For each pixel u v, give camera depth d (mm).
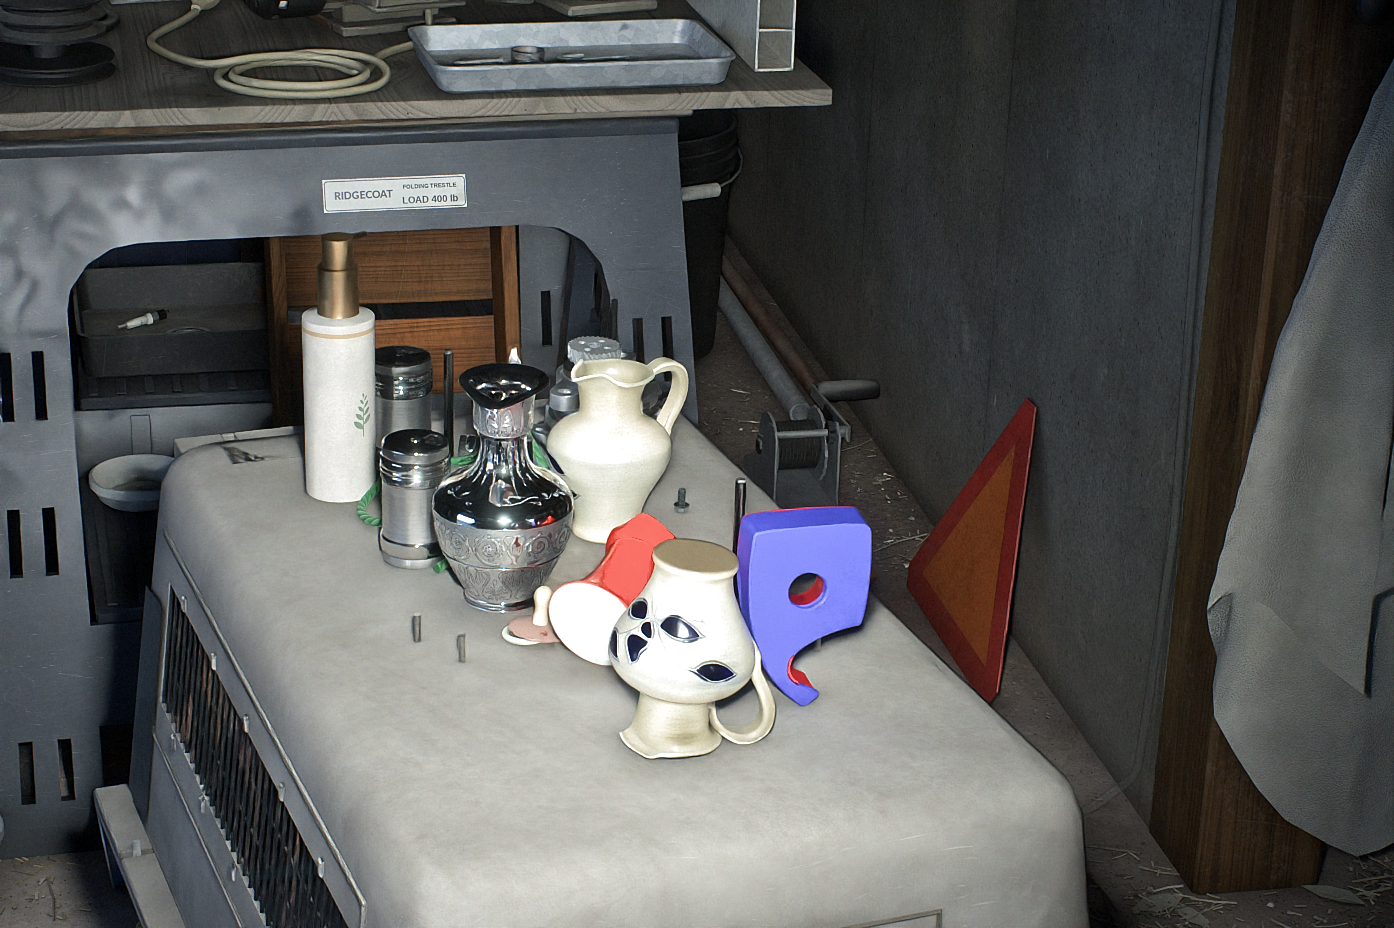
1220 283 2708
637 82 2717
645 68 2709
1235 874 2853
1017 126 3304
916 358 3774
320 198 2869
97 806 2367
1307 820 2817
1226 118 2675
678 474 2224
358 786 1753
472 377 1940
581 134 2931
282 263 3338
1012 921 1769
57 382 2818
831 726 1826
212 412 3441
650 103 2707
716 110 4306
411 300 3474
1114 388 3020
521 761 1767
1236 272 2668
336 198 2873
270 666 1934
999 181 3381
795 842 1703
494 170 2912
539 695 1854
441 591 2002
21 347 2806
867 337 4019
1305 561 2649
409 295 3474
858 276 4053
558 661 1902
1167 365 2862
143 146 2817
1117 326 3002
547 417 2197
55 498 2827
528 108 2679
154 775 2280
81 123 2582
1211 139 2719
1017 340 3342
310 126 2857
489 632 1941
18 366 2807
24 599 2828
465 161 2904
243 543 2079
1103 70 3007
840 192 4131
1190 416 2807
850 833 1715
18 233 2796
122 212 2820
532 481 1945
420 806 1712
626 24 2860
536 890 1642
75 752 2853
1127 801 3035
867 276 4003
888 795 1744
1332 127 2557
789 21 2803
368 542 2079
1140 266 2925
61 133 2595
